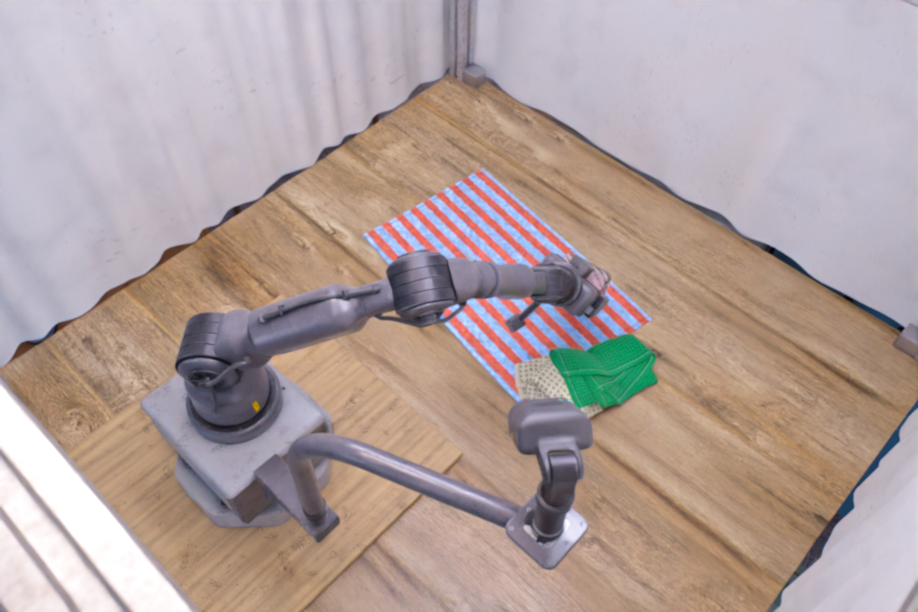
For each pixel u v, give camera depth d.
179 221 1.527
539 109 1.858
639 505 1.272
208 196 1.547
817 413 1.372
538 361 1.405
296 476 0.931
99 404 1.369
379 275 1.536
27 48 1.129
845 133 1.334
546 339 1.449
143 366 1.413
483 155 1.731
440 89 1.856
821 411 1.374
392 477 0.815
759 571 1.215
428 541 1.235
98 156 1.314
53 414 1.358
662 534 1.245
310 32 1.512
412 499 1.260
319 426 1.165
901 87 1.223
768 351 1.443
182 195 1.496
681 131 1.568
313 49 1.542
